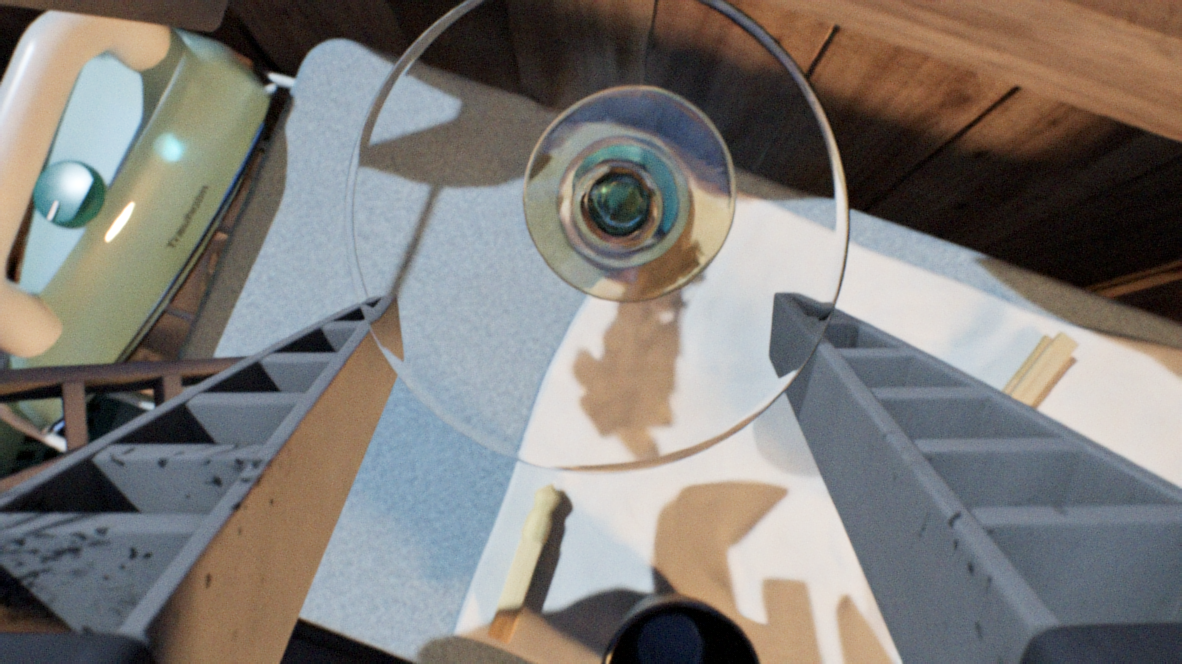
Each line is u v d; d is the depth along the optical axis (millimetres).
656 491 476
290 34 959
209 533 75
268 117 1296
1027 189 685
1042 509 78
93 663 59
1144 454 475
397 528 476
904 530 88
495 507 477
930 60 553
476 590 470
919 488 84
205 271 1395
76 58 398
